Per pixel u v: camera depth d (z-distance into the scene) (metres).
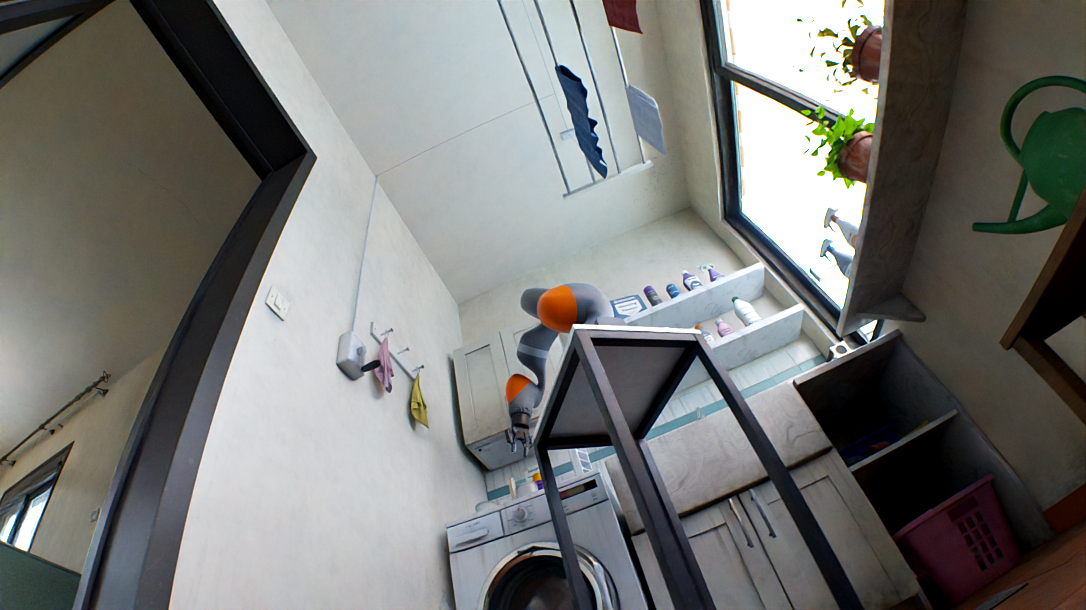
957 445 1.237
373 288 1.901
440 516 1.655
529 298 1.794
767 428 1.398
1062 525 0.827
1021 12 0.534
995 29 0.610
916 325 1.315
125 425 2.396
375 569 1.124
